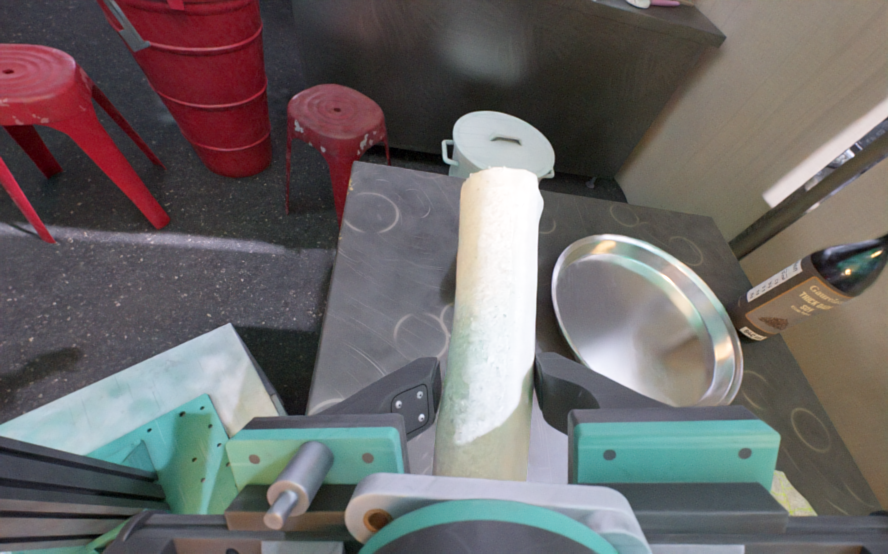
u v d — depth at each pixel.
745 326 0.548
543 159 1.277
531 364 0.147
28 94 0.889
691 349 0.536
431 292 0.491
